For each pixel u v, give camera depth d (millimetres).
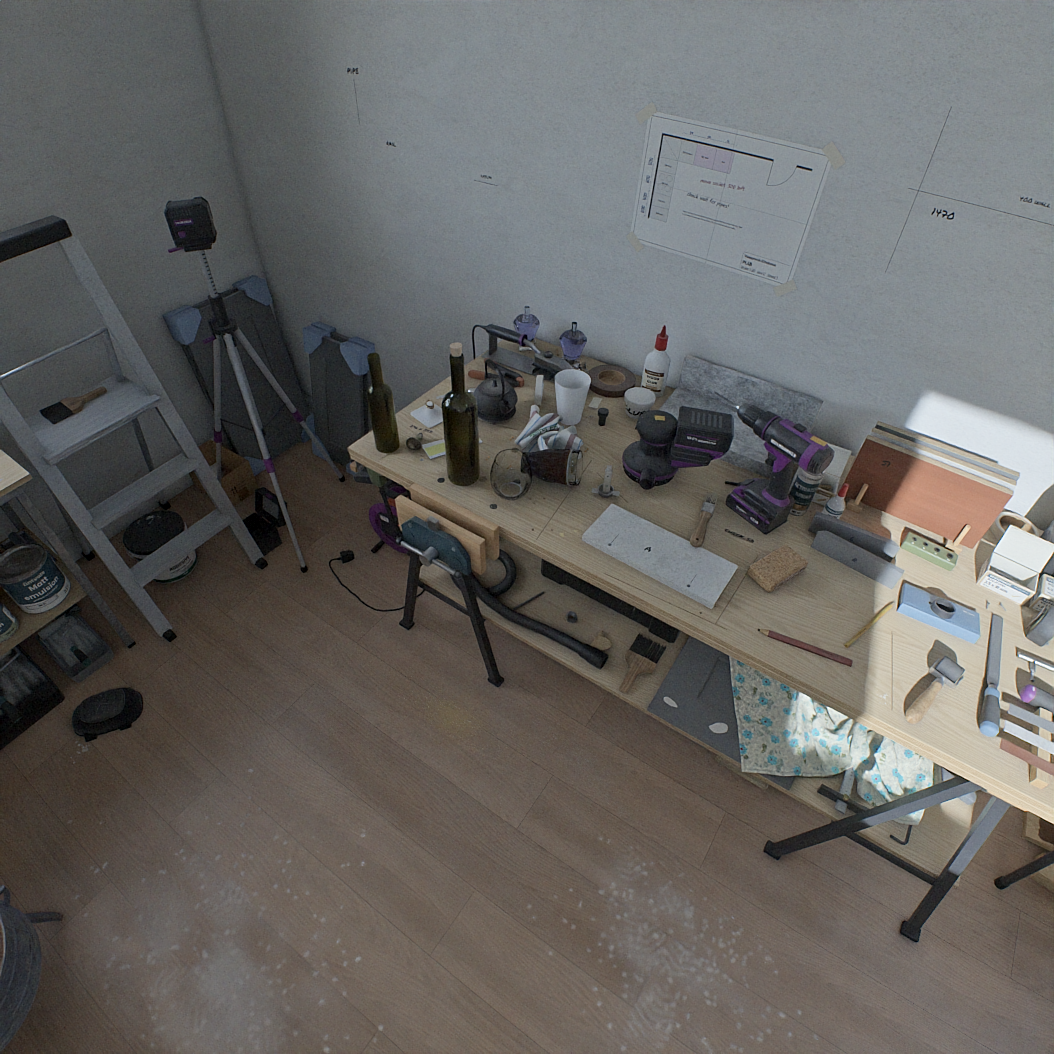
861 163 1180
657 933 1534
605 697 2006
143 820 1689
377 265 2139
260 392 2629
